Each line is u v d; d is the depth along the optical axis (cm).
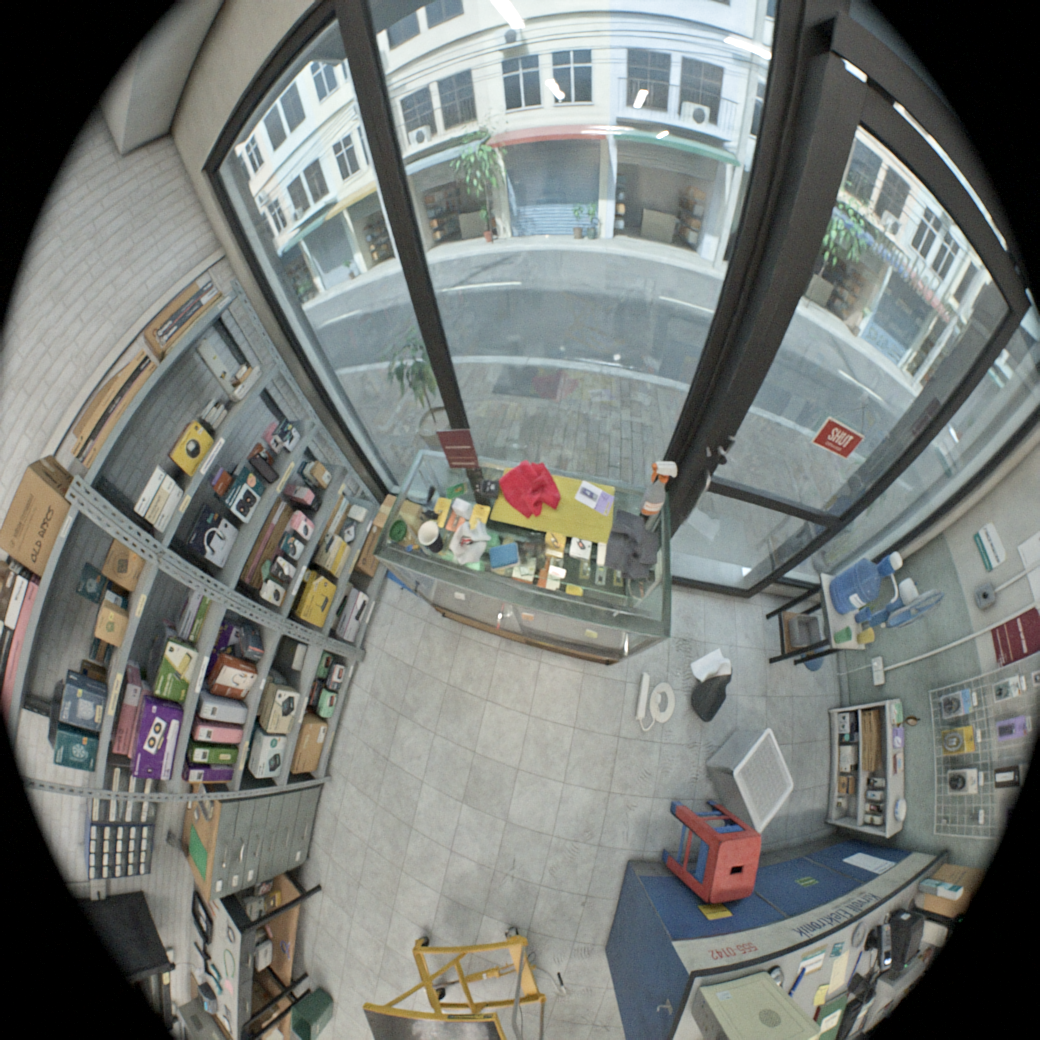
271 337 96.4
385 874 97.0
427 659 165.7
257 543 100.0
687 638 153.0
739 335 54.1
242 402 71.0
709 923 42.2
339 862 96.6
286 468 98.0
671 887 69.6
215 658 71.7
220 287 59.5
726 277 48.9
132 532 29.3
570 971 64.0
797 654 106.9
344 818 112.9
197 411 65.7
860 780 54.0
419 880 97.0
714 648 146.3
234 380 69.3
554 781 125.5
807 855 54.3
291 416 124.8
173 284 36.2
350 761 132.6
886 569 55.5
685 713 131.8
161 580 53.1
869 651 85.6
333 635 164.7
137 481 39.9
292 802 92.5
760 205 30.8
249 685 81.4
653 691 141.1
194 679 51.4
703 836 73.0
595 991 54.0
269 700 94.3
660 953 39.3
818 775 83.9
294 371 115.3
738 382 59.4
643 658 152.3
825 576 96.0
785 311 39.9
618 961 54.7
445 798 123.7
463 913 87.3
